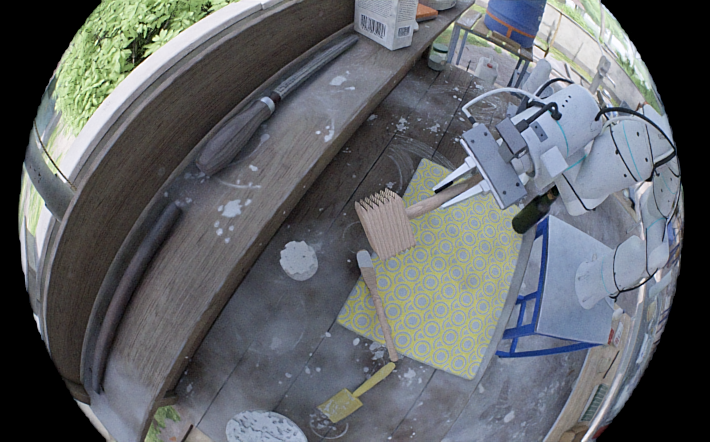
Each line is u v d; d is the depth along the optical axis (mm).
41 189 125
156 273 257
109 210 220
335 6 388
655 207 253
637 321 680
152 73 698
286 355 565
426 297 626
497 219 717
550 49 3239
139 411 173
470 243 685
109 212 221
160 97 224
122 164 217
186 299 248
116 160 205
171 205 272
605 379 860
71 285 169
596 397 748
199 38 793
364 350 577
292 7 310
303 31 370
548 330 554
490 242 687
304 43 393
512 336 680
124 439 125
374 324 598
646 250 299
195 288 254
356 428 491
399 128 849
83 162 567
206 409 481
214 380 522
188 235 279
